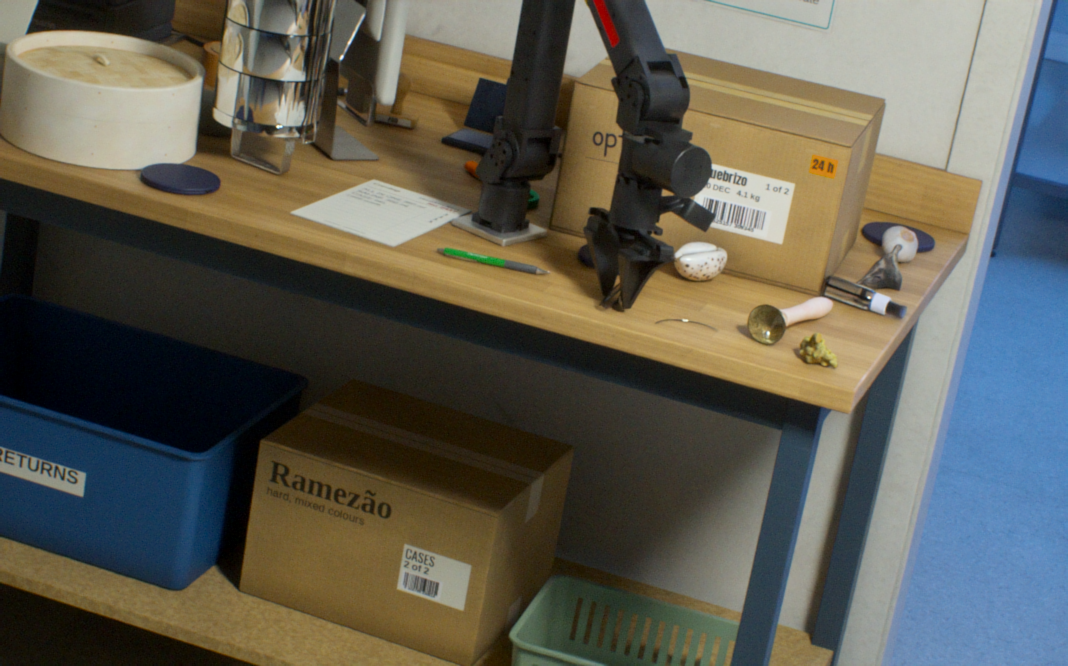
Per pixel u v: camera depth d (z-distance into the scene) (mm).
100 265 4153
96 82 3304
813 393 3016
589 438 3961
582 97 3300
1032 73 3681
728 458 3896
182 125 3342
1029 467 5275
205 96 3516
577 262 3264
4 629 3947
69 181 3256
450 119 3767
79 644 3942
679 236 3320
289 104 3318
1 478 3713
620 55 3067
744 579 3944
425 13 3851
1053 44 8791
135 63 3401
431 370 4015
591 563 4020
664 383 3122
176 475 3614
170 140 3331
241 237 3200
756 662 3182
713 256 3252
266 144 3507
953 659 4394
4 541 3737
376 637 3653
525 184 3305
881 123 3472
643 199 3072
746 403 3095
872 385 3715
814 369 3046
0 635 3928
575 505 4001
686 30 3729
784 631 3886
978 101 3609
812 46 3676
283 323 4075
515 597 3724
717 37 3717
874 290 3358
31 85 3280
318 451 3625
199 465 3605
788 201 3267
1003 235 6778
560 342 3151
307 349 4075
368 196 3364
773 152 3253
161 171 3297
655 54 3056
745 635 3176
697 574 3967
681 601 3923
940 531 4894
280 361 4096
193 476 3609
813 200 3257
